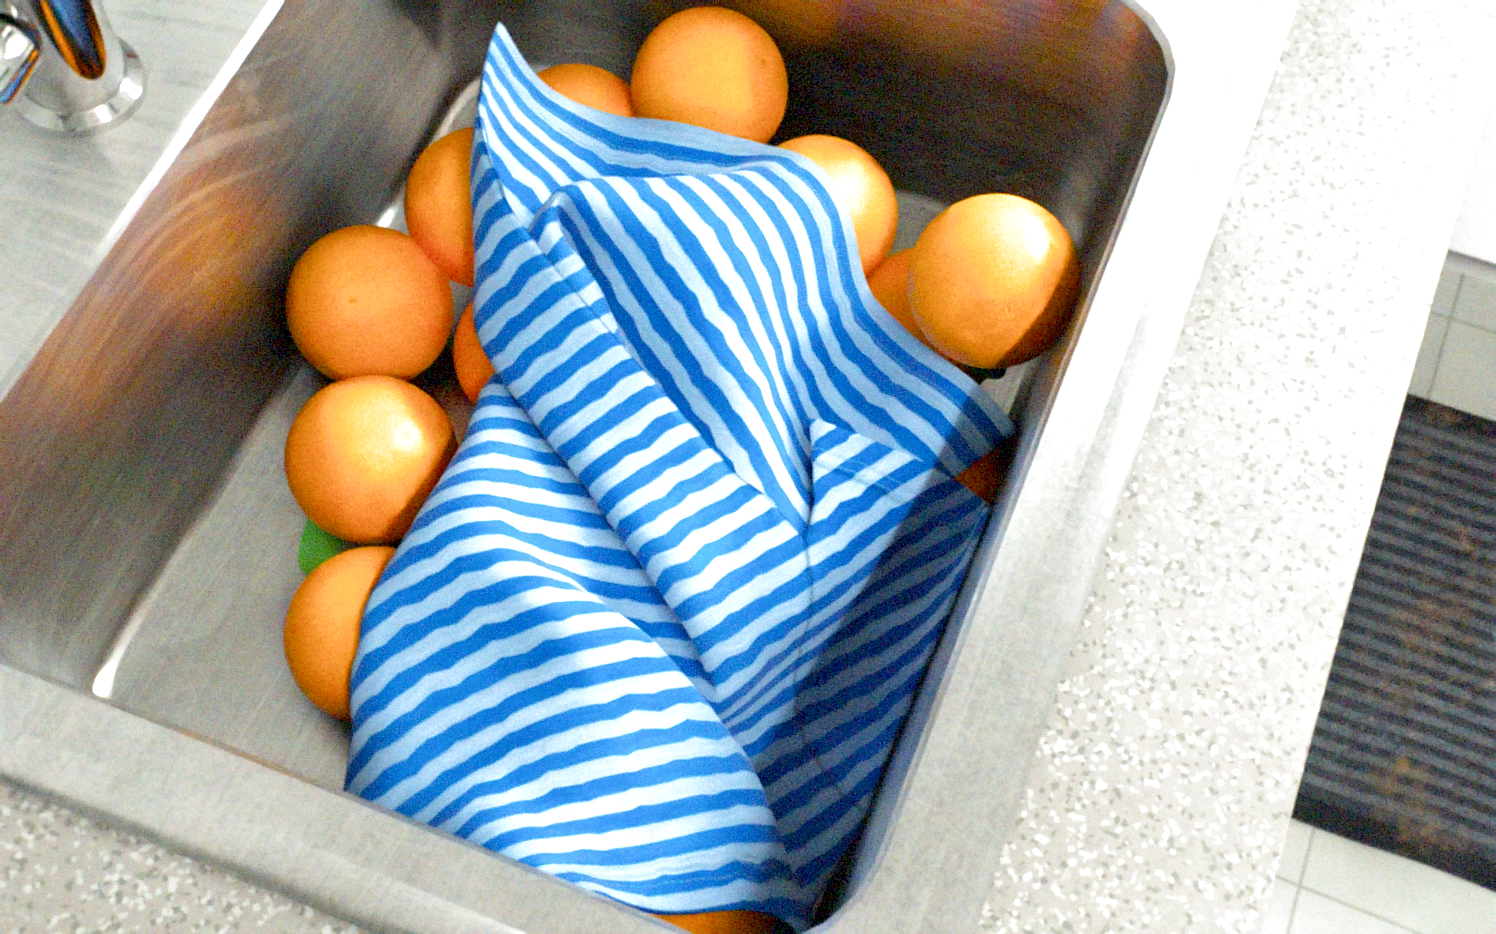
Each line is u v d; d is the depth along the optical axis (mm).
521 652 760
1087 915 645
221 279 843
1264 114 814
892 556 832
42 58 734
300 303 872
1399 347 760
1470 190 1803
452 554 772
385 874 638
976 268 803
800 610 800
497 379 838
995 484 858
